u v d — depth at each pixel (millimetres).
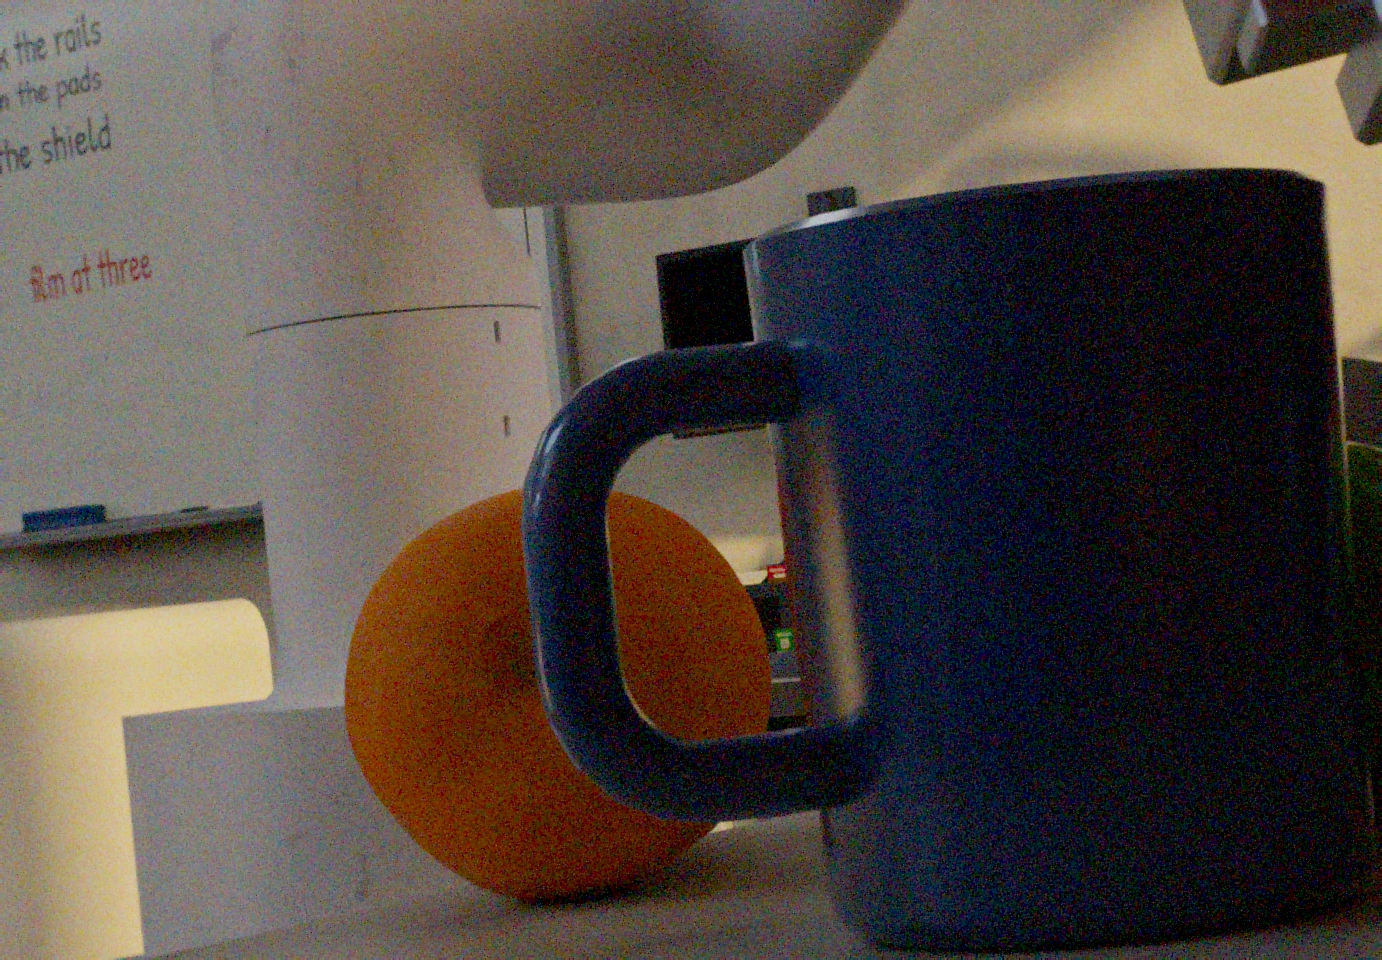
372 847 788
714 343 3354
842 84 855
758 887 495
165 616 2848
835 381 395
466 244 822
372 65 815
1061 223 381
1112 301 382
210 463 3948
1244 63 437
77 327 4083
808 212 3414
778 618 2858
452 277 818
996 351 383
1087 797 382
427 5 823
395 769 492
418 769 489
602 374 398
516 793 483
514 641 485
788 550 412
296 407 820
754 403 401
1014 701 383
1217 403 385
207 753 821
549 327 3619
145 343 4010
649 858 493
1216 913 383
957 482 385
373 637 494
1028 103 3256
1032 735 383
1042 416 382
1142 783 381
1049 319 381
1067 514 381
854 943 414
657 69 850
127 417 4033
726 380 399
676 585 489
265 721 800
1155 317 383
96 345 4063
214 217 3930
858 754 399
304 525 820
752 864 532
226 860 816
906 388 388
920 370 386
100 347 4059
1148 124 3175
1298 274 396
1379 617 451
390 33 818
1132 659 381
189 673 2837
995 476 383
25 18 4122
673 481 3543
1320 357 399
